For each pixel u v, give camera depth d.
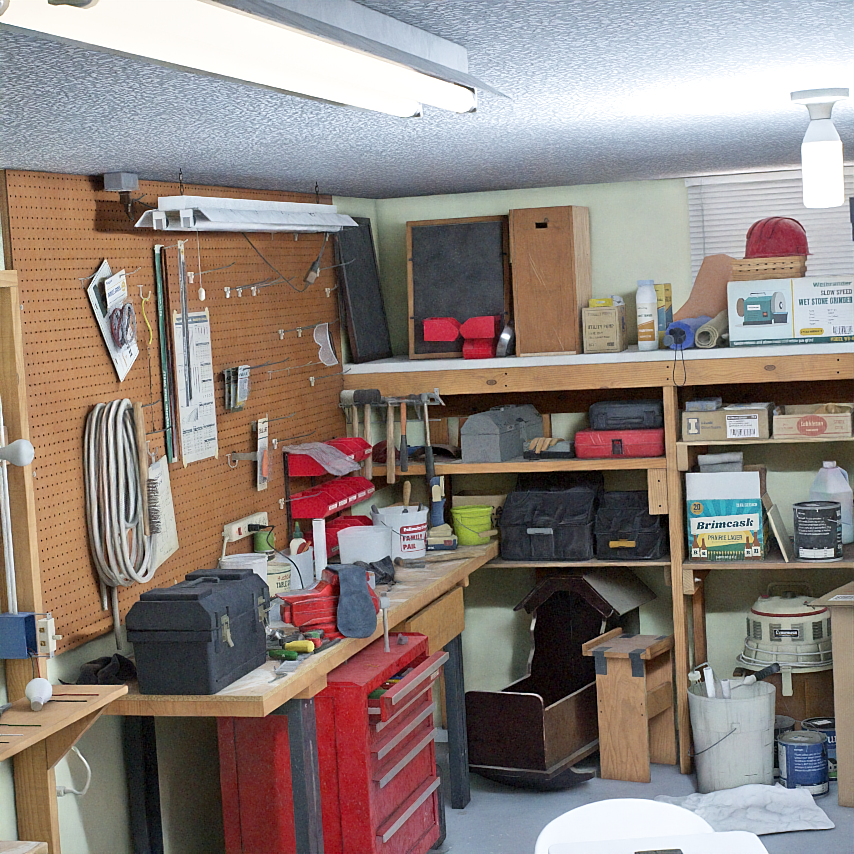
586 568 6.894
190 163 4.594
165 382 5.203
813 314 6.317
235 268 5.776
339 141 4.147
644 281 6.488
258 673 4.670
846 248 6.820
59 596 4.569
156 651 4.467
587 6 2.211
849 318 6.286
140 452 4.732
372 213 7.268
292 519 6.200
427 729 5.516
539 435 7.042
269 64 1.981
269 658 4.849
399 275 7.320
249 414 5.851
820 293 6.304
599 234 7.088
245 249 5.864
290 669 4.676
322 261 6.587
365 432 6.642
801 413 6.733
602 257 7.094
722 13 2.345
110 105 3.056
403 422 6.616
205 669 4.439
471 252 6.796
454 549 6.561
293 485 6.221
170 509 5.194
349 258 6.860
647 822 3.979
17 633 4.254
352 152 4.533
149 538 4.837
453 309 6.806
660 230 7.024
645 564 6.533
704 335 6.544
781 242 6.410
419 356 6.832
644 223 7.038
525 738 6.290
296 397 6.278
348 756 4.962
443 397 7.275
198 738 5.437
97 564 4.729
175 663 4.458
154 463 5.095
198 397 5.454
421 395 6.654
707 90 3.410
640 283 6.497
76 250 4.720
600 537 6.621
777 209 6.871
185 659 4.450
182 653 4.450
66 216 4.672
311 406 6.423
